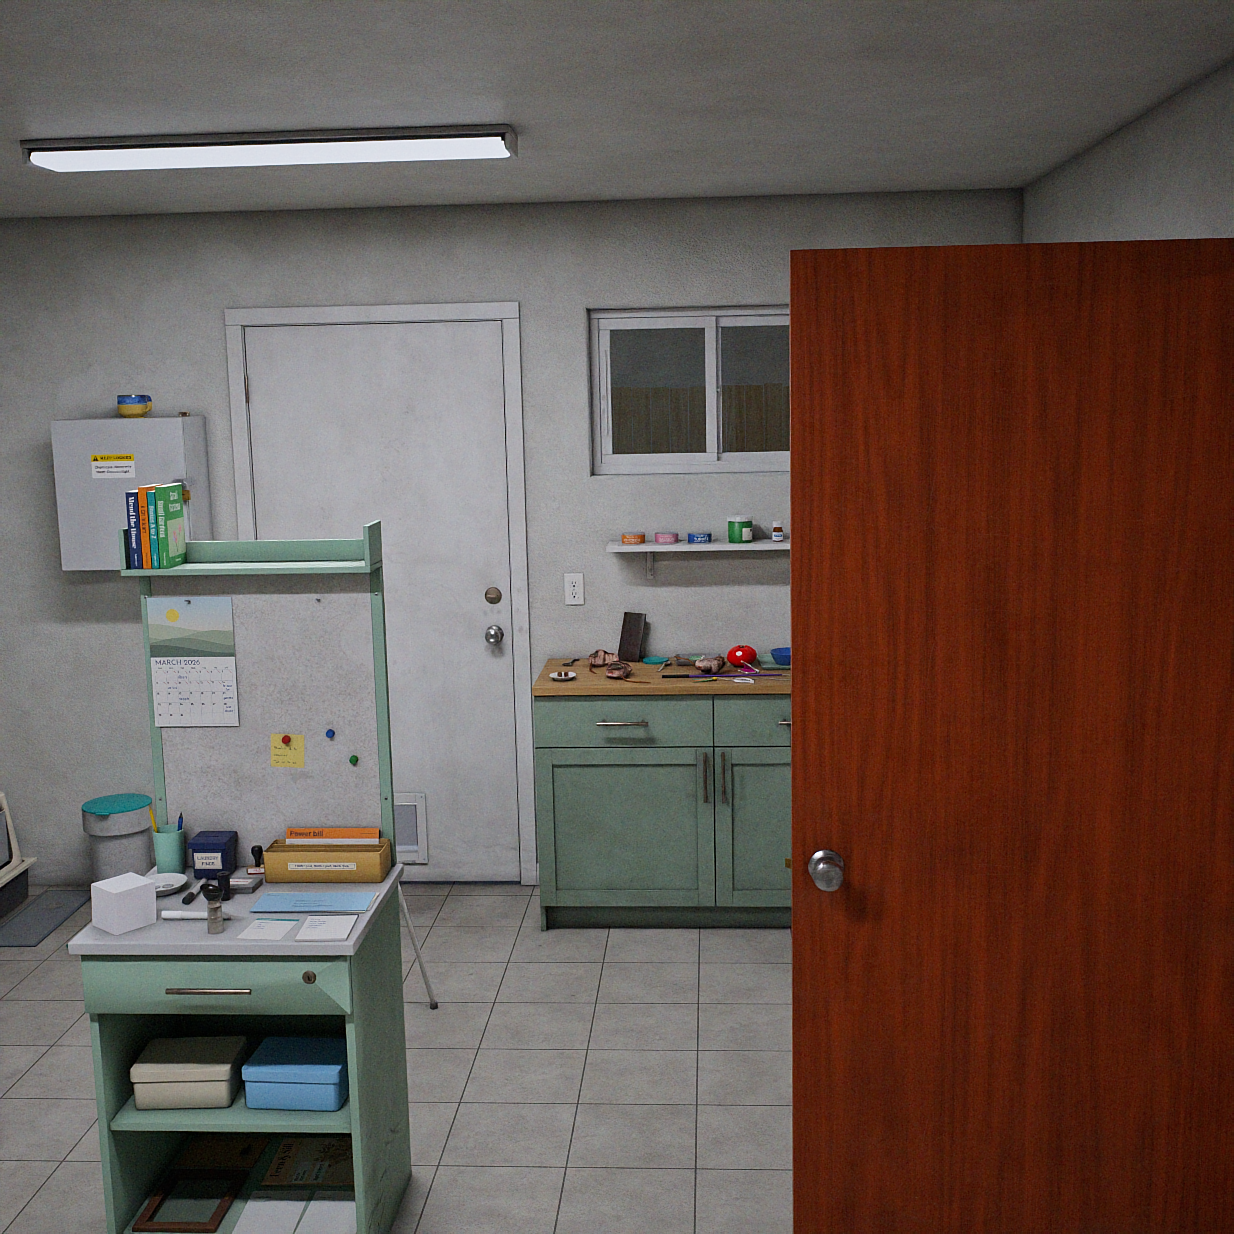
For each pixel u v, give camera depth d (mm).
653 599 5169
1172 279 2467
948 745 2616
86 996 2890
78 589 5291
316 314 5072
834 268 2498
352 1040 2892
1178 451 2511
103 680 5340
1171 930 2644
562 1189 3331
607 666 4860
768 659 5098
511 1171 3412
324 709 3221
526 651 5214
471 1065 3948
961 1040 2701
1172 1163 2714
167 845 3205
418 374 5097
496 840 5346
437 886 5365
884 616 2586
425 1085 3841
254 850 3226
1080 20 2566
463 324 5060
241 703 3230
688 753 4757
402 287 5051
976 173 4494
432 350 5081
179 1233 3019
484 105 3226
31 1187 3388
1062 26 2608
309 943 2828
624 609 5181
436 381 5097
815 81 3044
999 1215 2751
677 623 5177
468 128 3466
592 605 5186
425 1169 3429
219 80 2905
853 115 3450
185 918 2960
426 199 4829
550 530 5153
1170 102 3322
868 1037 2711
